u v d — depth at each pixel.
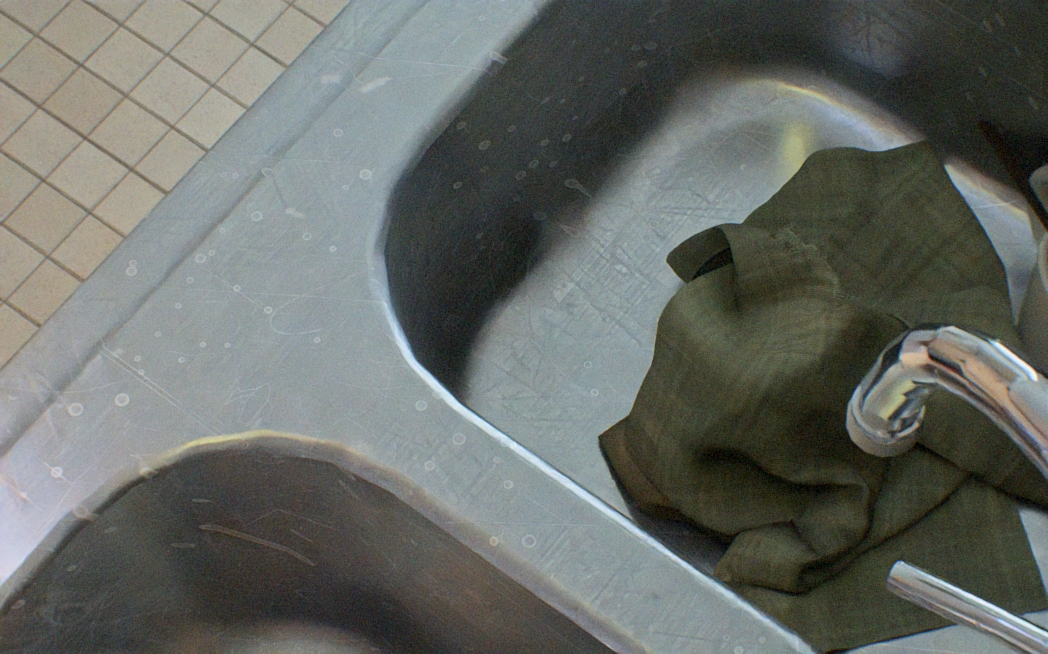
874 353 1.140
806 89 1.272
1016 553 1.157
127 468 1.015
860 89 1.262
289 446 1.020
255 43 2.132
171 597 1.101
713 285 1.125
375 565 1.082
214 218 1.067
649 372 1.137
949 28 1.192
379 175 1.076
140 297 1.050
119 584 1.059
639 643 0.976
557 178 1.221
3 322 2.011
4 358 1.996
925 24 1.202
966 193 1.244
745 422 1.106
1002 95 1.203
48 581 1.008
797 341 1.104
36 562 0.998
